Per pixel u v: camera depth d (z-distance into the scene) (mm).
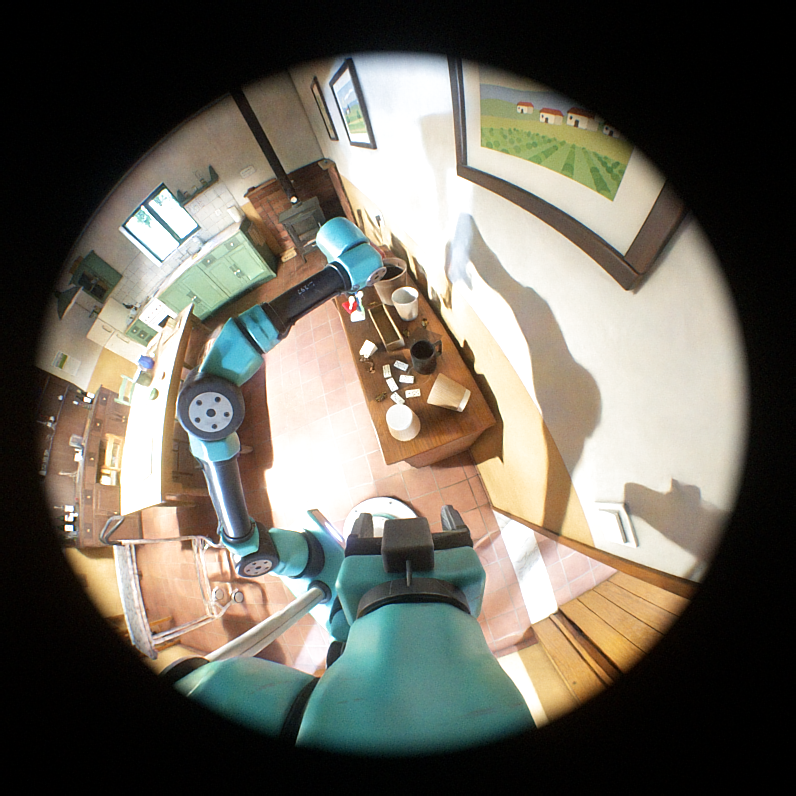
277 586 1310
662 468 150
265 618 1214
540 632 790
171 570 1499
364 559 131
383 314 894
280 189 1987
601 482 271
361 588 107
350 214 1985
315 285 322
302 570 547
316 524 655
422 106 209
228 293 2582
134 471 1079
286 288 2500
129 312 2216
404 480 1437
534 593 983
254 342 289
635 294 134
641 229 87
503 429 677
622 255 122
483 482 1264
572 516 379
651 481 168
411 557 114
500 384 581
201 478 1802
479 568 110
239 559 407
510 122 122
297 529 646
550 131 97
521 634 886
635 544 188
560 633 699
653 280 108
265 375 2033
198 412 258
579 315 226
